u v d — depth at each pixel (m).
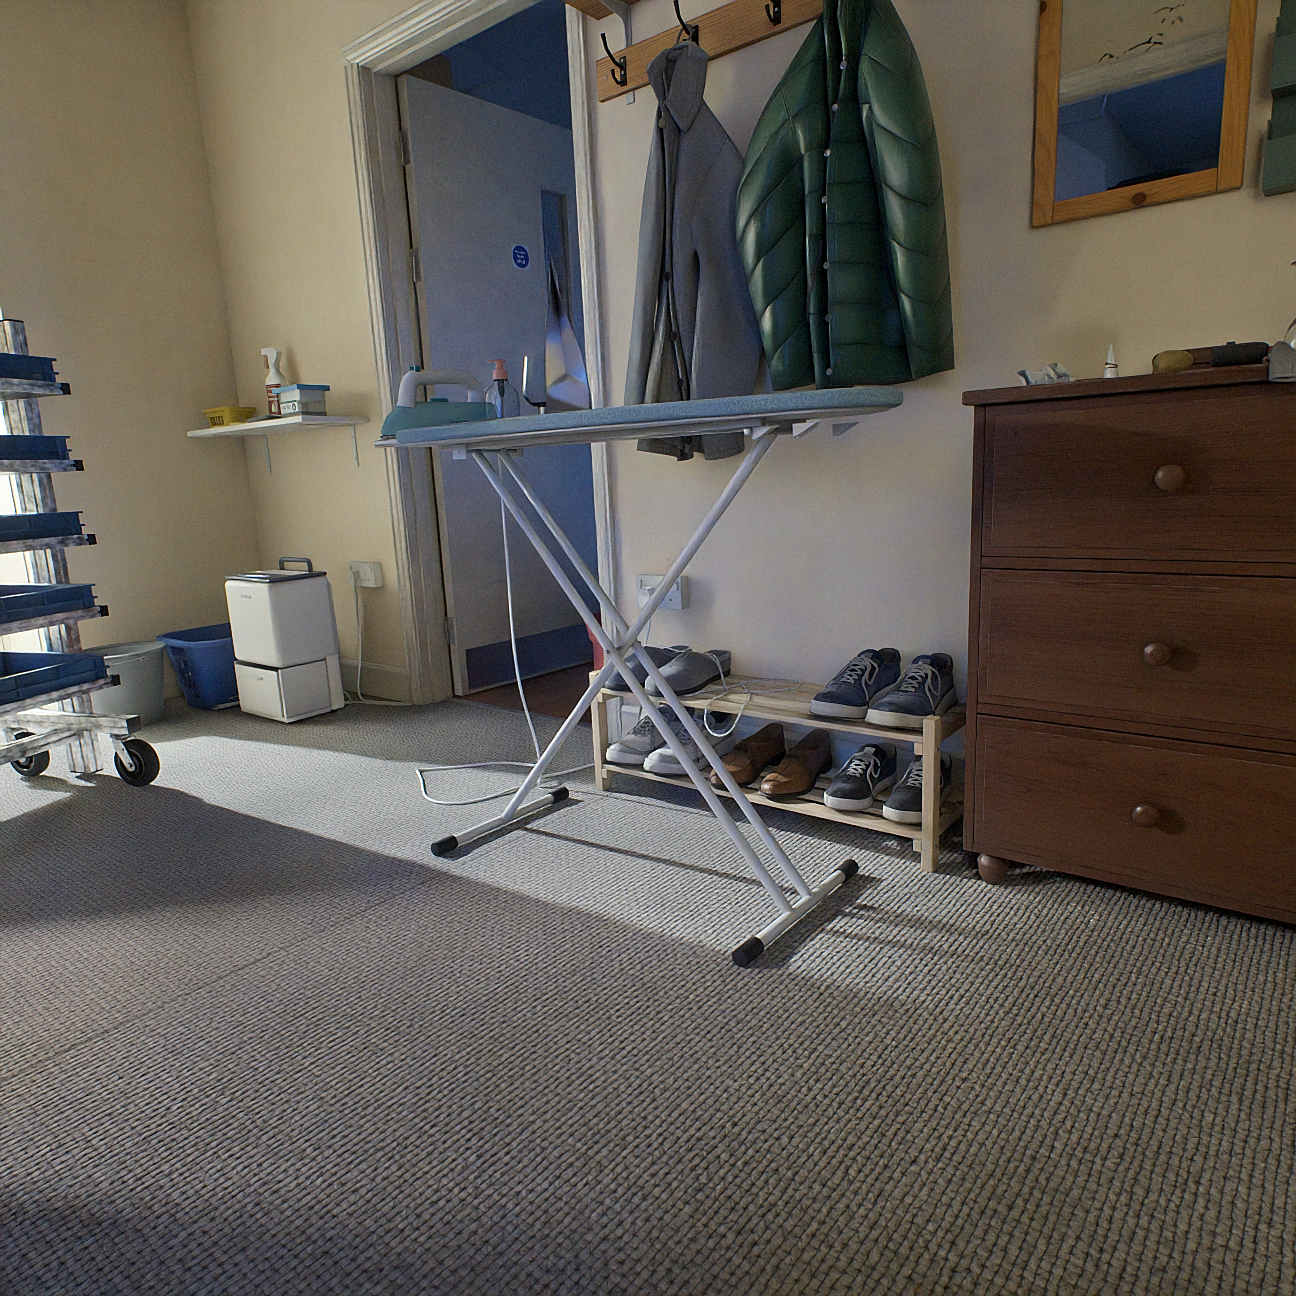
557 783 2.235
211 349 3.381
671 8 2.005
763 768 2.032
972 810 1.564
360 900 1.660
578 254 3.349
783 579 2.100
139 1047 1.251
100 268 3.067
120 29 3.050
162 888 1.751
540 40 3.761
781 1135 1.029
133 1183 1.004
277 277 3.159
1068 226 1.597
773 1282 0.844
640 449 2.062
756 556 2.135
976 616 1.496
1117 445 1.313
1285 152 1.351
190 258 3.293
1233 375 1.194
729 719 2.187
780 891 1.503
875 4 1.614
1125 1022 1.200
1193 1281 0.825
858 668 1.813
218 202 3.306
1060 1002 1.250
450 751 2.541
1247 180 1.428
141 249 3.162
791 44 1.850
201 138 3.286
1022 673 1.460
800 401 1.240
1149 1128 1.012
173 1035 1.275
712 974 1.361
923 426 1.827
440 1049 1.214
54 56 2.909
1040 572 1.416
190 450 3.354
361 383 2.970
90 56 2.988
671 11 2.007
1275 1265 0.837
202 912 1.643
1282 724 1.250
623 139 2.149
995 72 1.624
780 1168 0.981
